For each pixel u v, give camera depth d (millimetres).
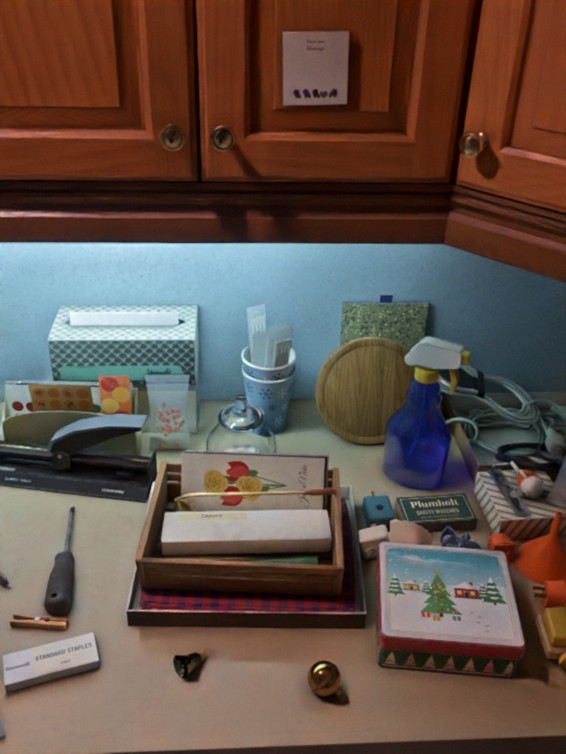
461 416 1420
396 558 1034
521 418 1315
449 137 886
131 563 1092
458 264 1331
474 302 1372
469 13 819
